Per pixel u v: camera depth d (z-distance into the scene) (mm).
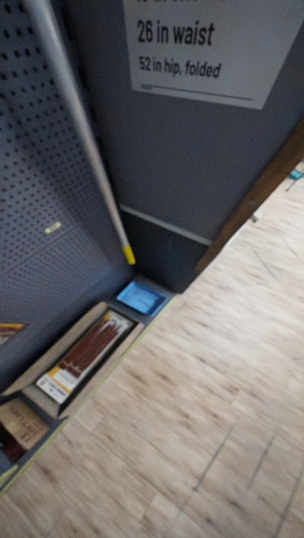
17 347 634
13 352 636
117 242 681
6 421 724
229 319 1199
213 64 214
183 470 839
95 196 433
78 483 818
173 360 1075
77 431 910
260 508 779
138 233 736
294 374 1036
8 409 778
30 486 814
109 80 289
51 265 479
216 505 783
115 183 524
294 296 1282
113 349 982
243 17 176
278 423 924
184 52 218
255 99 221
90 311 868
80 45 268
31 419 798
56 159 306
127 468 842
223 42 196
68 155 317
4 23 179
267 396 983
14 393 885
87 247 551
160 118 300
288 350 1101
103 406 962
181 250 669
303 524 756
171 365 1061
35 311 568
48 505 785
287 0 157
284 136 238
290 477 826
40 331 687
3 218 304
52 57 158
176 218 519
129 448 877
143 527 753
